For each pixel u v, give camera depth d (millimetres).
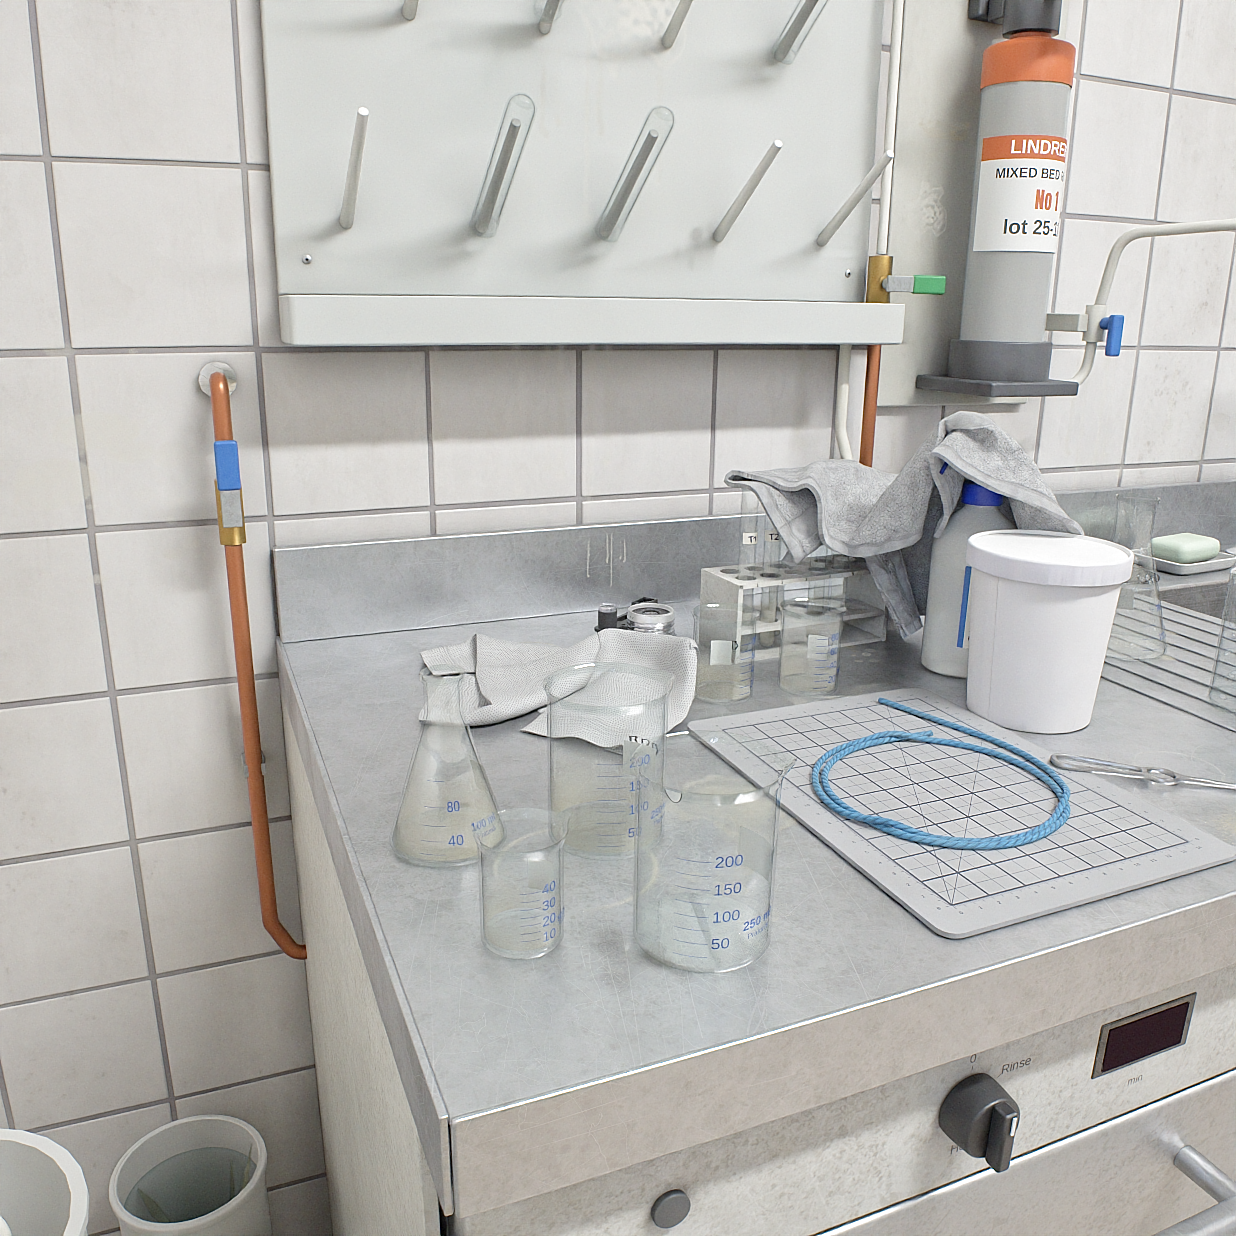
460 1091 414
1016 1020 508
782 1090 457
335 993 766
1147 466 1346
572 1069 427
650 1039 446
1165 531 1370
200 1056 1054
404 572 986
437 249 918
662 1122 434
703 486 1100
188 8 807
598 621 955
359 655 931
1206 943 554
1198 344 1323
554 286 968
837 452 1153
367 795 666
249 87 839
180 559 919
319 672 887
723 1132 450
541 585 1044
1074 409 1270
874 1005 465
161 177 832
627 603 1087
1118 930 521
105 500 882
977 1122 531
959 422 829
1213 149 1246
